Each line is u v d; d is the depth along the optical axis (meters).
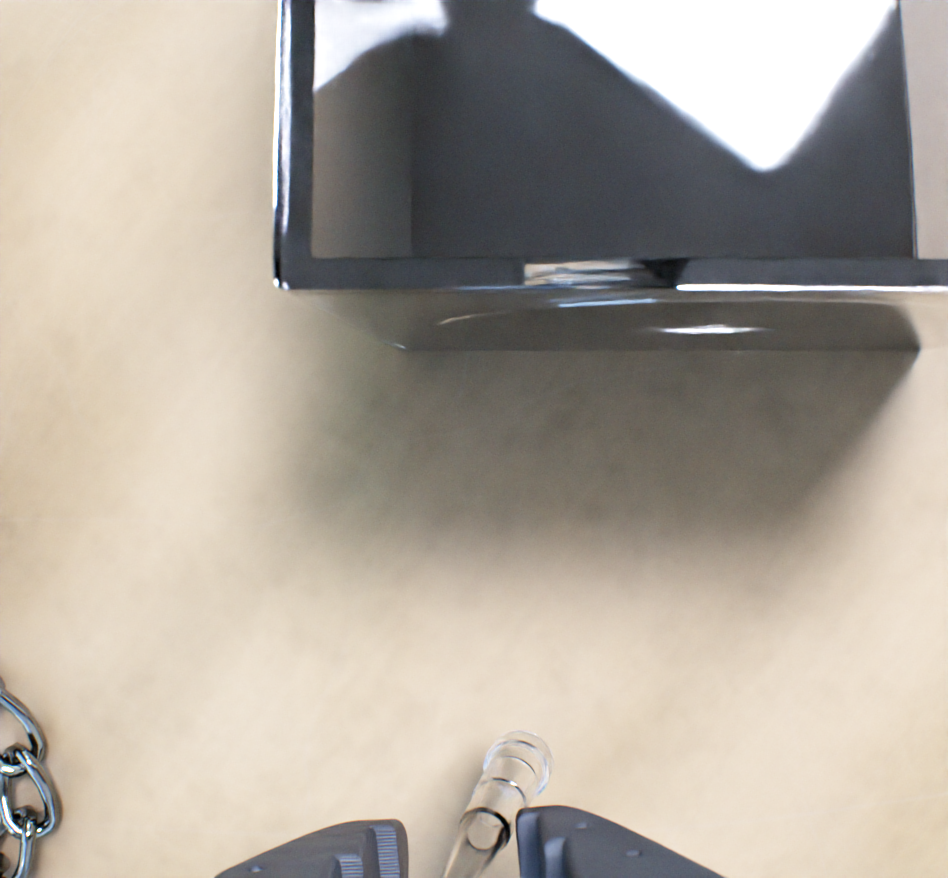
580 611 0.148
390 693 0.150
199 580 0.153
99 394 0.155
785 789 0.144
